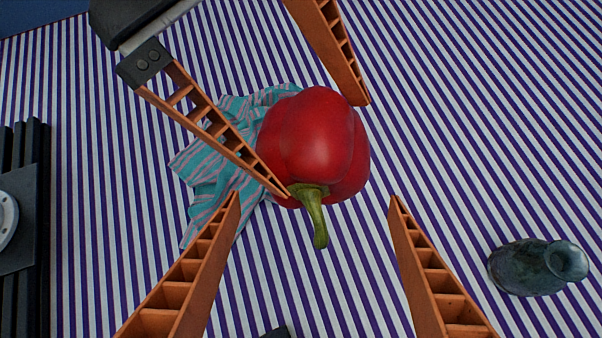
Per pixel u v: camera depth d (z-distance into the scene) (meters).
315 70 0.615
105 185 0.559
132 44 0.137
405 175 0.513
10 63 0.708
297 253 0.480
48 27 0.744
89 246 0.517
